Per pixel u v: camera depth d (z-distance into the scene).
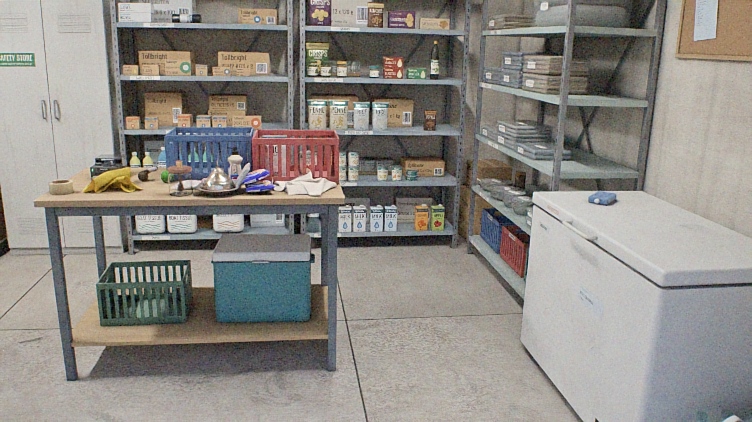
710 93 2.629
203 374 2.827
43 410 2.494
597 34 3.055
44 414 2.467
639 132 3.192
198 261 4.291
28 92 4.011
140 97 4.544
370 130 4.401
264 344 3.132
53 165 4.159
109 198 2.531
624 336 2.146
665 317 1.955
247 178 2.639
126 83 4.503
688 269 1.931
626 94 3.311
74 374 2.721
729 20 2.478
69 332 2.669
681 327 1.975
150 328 2.850
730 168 2.514
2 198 4.168
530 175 4.680
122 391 2.661
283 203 2.617
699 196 2.717
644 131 3.078
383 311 3.566
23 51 3.939
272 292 2.916
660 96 2.999
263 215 4.641
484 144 5.020
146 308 3.045
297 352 3.061
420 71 4.347
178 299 3.165
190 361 2.939
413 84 4.807
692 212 2.768
